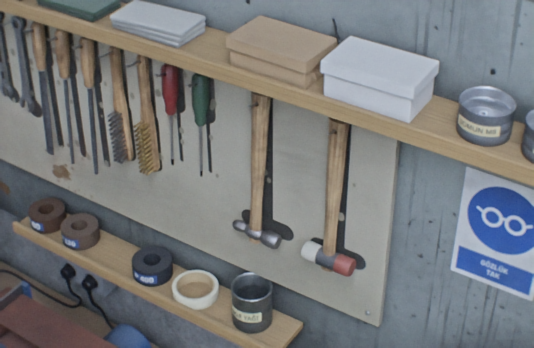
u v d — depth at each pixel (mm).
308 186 1548
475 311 1494
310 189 1549
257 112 1487
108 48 1663
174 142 1689
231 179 1651
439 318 1551
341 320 1700
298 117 1482
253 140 1522
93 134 1768
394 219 1496
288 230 1633
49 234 1992
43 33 1727
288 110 1486
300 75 1324
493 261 1417
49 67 1795
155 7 1518
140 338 2005
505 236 1379
